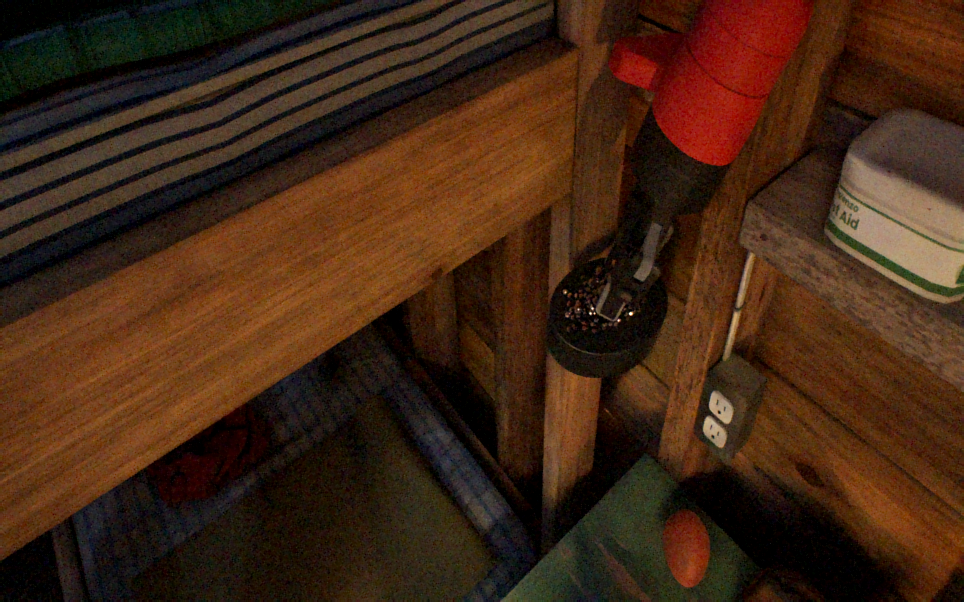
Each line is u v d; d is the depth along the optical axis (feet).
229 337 1.531
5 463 1.291
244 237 1.448
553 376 2.850
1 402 1.238
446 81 1.867
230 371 1.574
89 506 4.186
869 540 2.690
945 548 2.408
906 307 1.713
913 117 1.876
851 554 2.806
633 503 2.773
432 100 1.750
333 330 1.750
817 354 2.579
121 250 1.333
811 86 2.015
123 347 1.360
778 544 3.165
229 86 1.478
